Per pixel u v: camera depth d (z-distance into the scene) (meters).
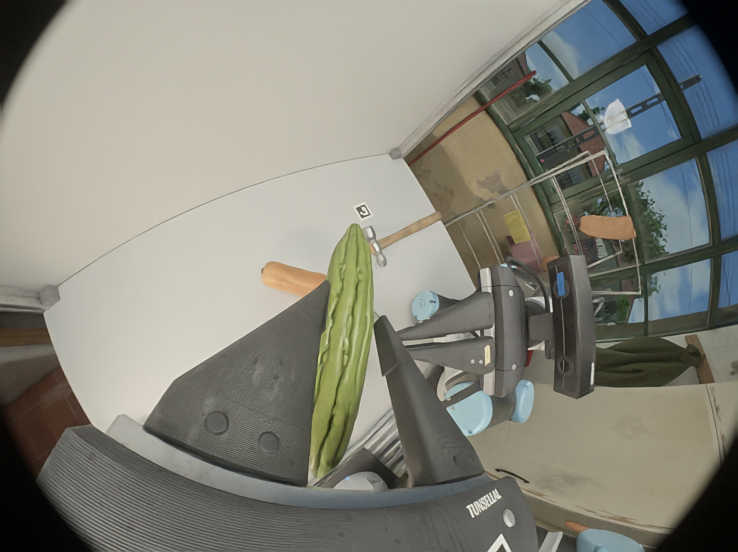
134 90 0.074
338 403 0.094
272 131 0.262
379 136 0.466
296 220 0.400
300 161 0.392
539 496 0.298
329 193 0.455
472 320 0.152
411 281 0.517
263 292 0.335
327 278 0.133
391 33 0.174
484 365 0.145
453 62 0.272
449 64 0.275
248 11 0.082
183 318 0.249
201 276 0.282
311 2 0.100
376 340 0.121
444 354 0.137
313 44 0.153
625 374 0.528
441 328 0.141
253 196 0.361
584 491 0.212
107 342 0.158
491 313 0.160
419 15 0.152
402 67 0.251
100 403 0.117
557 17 0.134
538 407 0.635
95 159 0.086
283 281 0.317
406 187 0.601
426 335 0.137
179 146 0.169
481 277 0.182
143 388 0.177
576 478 0.268
